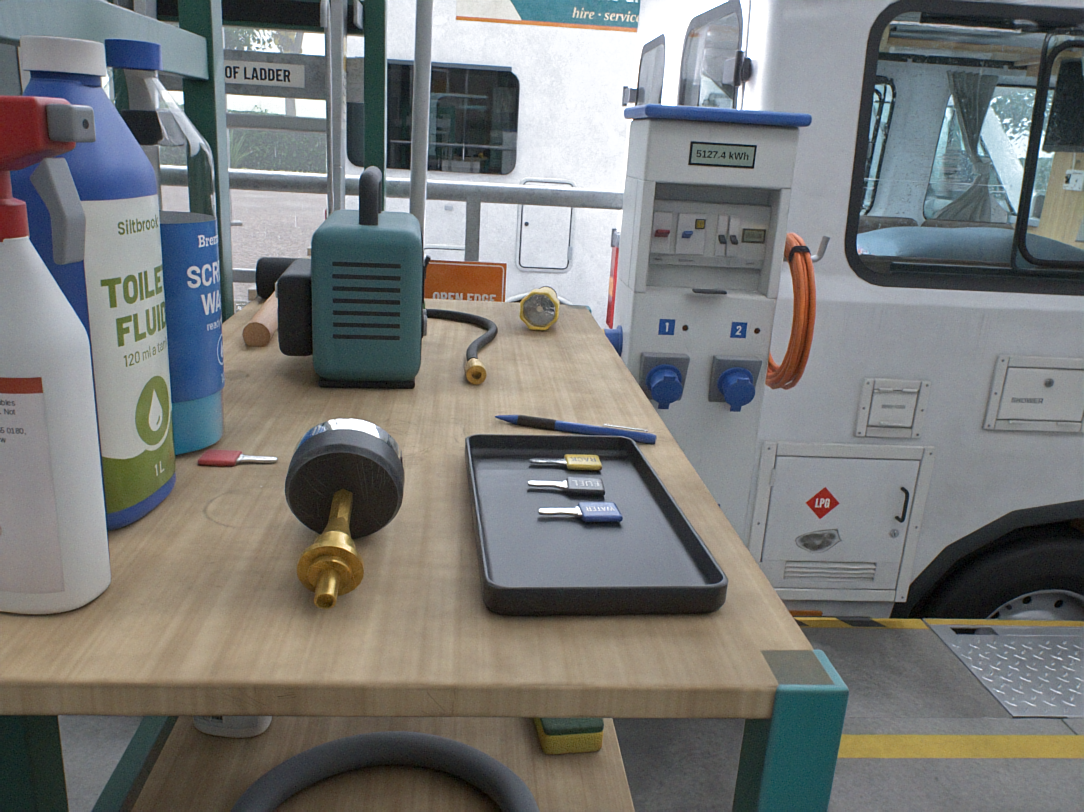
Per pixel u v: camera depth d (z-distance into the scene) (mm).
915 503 2259
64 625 421
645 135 1548
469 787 869
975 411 2207
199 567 483
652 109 1498
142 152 514
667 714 407
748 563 526
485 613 454
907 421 2190
